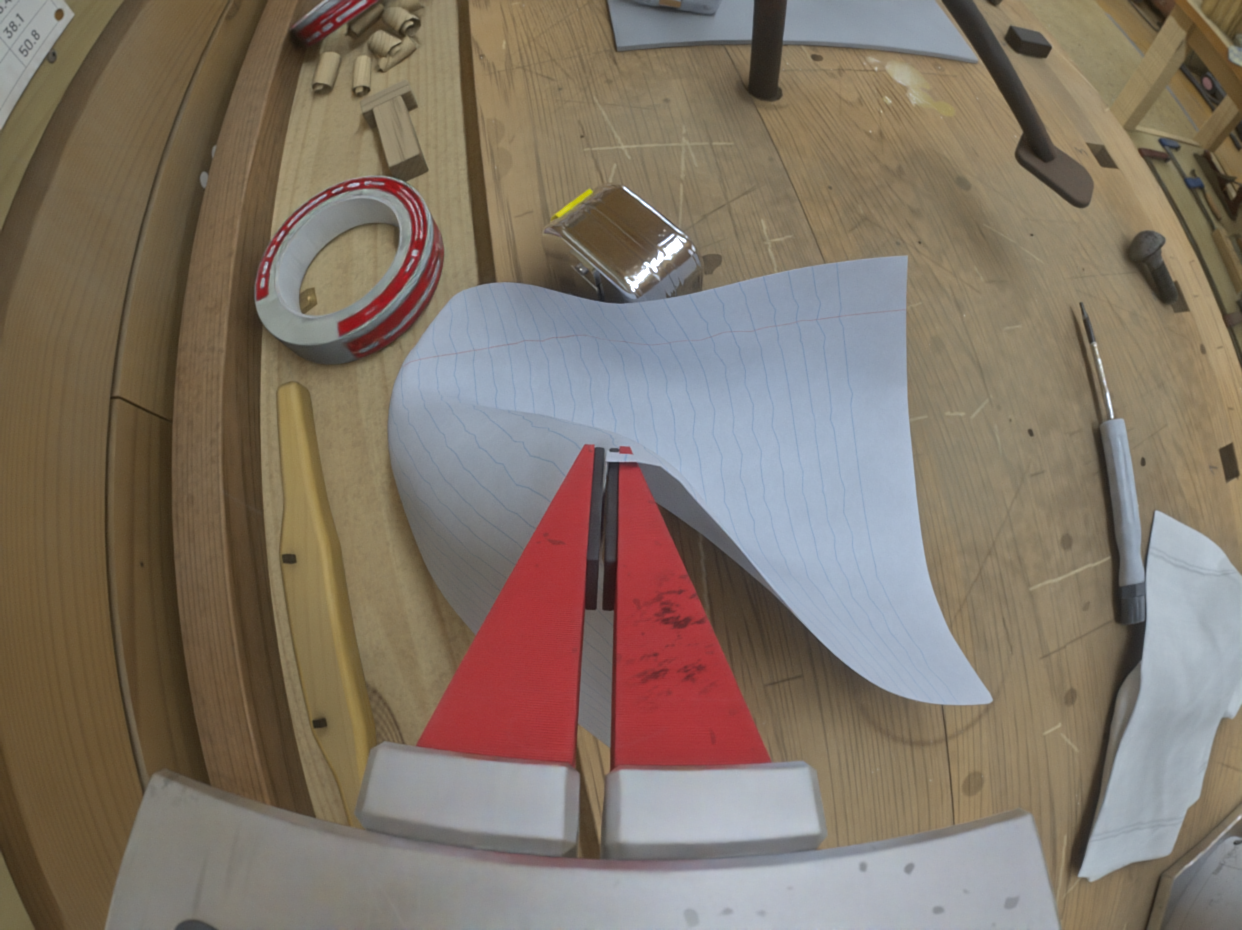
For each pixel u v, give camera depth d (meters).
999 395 0.243
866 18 0.302
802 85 0.292
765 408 0.242
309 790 0.258
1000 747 0.207
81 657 0.183
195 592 0.248
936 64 0.295
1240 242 0.865
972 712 0.213
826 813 0.209
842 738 0.216
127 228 0.253
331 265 0.327
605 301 0.227
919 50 0.294
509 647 0.080
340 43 0.387
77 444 0.209
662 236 0.204
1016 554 0.226
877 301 0.196
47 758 0.138
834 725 0.218
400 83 0.339
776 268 0.264
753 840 0.056
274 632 0.277
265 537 0.291
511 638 0.081
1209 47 0.538
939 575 0.228
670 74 0.299
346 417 0.303
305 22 0.331
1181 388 0.235
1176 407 0.233
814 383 0.232
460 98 0.353
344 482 0.295
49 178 0.177
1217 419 0.229
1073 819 0.191
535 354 0.254
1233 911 0.087
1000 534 0.229
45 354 0.188
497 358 0.258
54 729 0.149
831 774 0.213
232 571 0.254
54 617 0.172
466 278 0.317
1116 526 0.218
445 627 0.275
